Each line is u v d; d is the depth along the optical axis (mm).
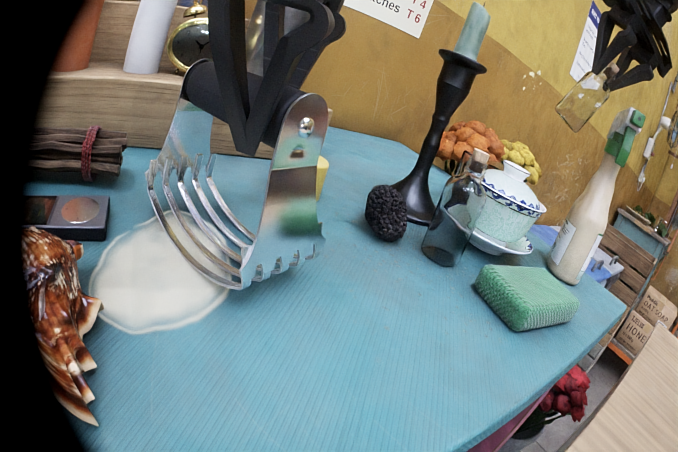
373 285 251
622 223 2320
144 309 138
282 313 188
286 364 157
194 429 102
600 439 221
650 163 2634
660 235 2304
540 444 1126
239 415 120
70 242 111
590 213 379
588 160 1559
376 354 189
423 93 792
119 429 80
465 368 205
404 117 796
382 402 159
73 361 76
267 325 175
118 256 155
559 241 419
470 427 161
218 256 205
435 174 649
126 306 132
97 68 241
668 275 3278
